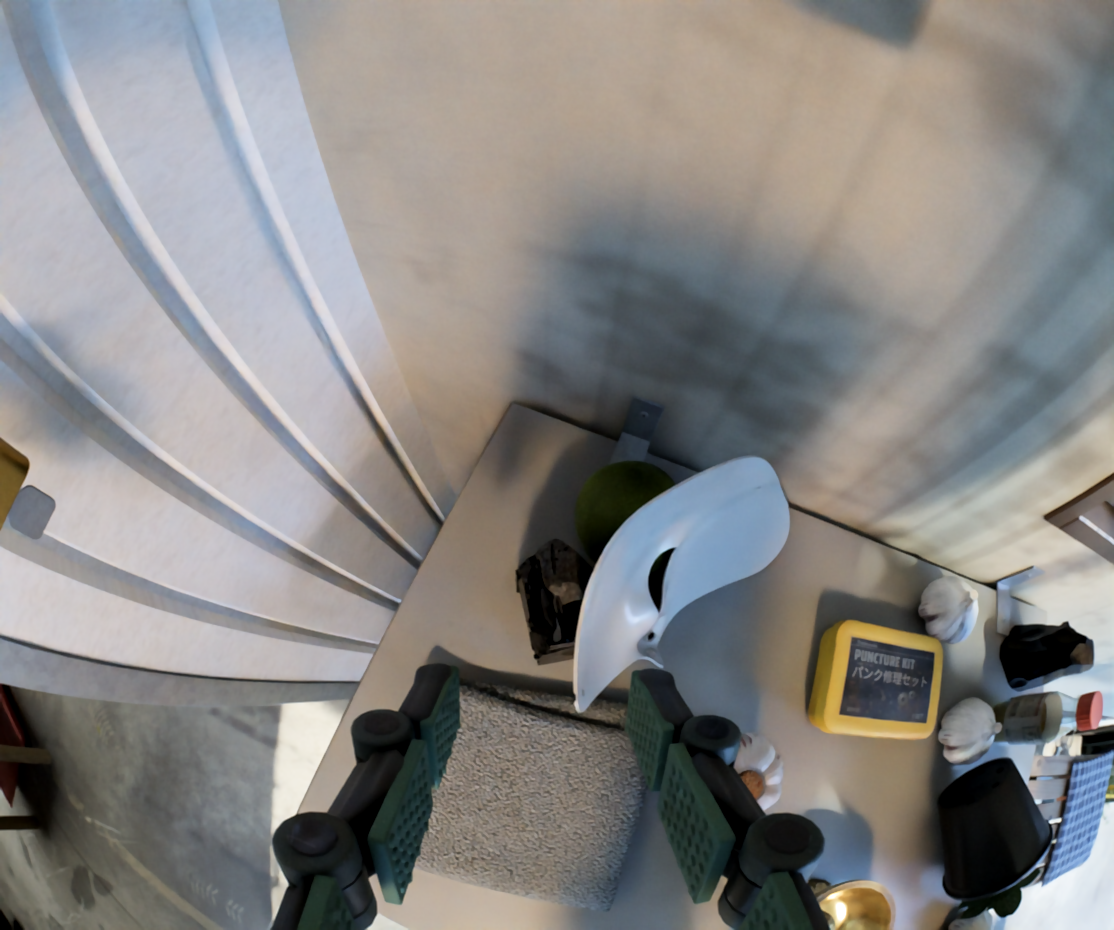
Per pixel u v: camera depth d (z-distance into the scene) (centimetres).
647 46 11.8
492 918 16.4
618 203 18.4
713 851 5.4
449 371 37.8
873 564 28.5
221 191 16.5
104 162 9.8
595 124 15.4
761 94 11.6
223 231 17.9
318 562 40.2
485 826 19.1
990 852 9.8
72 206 9.1
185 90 11.3
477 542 29.6
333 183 23.4
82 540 14.0
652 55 12.0
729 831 5.5
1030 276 10.3
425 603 27.3
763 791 17.0
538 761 21.4
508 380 35.1
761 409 25.6
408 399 45.3
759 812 6.4
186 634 22.8
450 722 11.0
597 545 24.5
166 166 12.8
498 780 20.7
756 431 27.5
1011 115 6.5
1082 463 13.8
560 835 18.9
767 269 17.8
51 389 11.5
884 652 22.3
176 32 8.8
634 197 17.8
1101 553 15.9
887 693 20.9
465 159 19.2
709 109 13.0
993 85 6.2
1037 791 35.3
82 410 13.7
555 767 21.2
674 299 21.8
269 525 30.0
